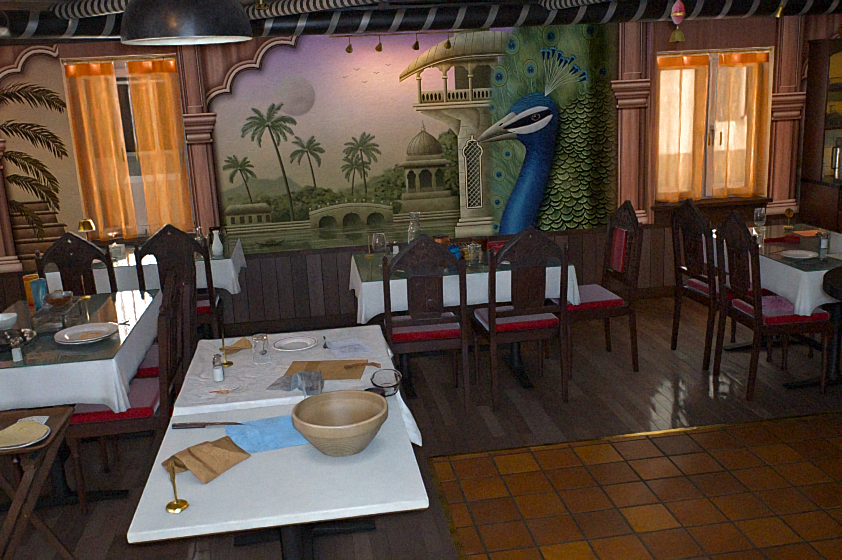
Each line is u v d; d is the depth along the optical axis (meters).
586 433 4.209
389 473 2.269
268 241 6.063
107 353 3.464
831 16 6.304
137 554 3.306
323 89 5.872
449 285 4.537
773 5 5.903
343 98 5.907
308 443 2.484
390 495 2.149
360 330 3.581
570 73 6.108
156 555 3.293
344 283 6.219
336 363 3.167
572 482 3.715
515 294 4.417
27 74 5.564
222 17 2.005
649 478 3.716
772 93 6.376
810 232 5.166
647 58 6.168
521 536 3.301
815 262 4.424
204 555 3.276
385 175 6.078
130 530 2.039
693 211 4.904
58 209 5.793
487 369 5.196
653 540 3.227
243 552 3.283
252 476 2.291
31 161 5.694
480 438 4.211
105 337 3.595
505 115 6.108
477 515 3.476
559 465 3.882
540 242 4.345
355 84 5.897
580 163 6.277
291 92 5.845
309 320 6.240
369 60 5.873
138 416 3.583
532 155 6.208
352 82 5.891
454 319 4.386
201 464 2.296
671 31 6.148
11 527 2.555
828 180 6.302
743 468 3.770
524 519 3.429
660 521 3.360
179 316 3.897
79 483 3.604
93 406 3.625
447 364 5.322
